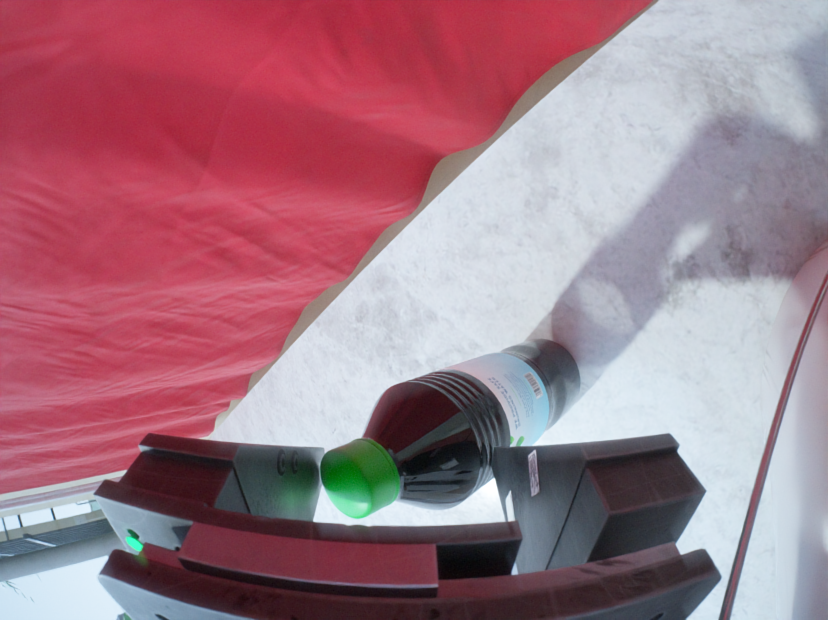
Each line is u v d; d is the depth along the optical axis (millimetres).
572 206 275
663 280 237
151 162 177
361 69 196
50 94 113
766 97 168
